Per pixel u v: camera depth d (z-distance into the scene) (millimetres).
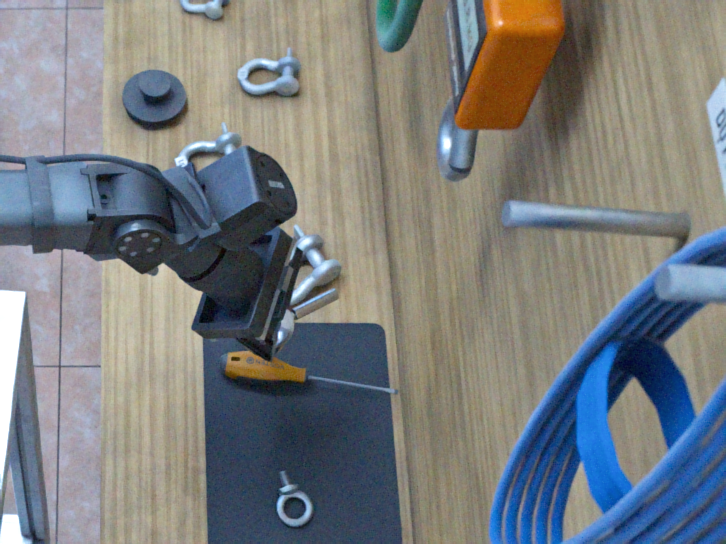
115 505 1434
